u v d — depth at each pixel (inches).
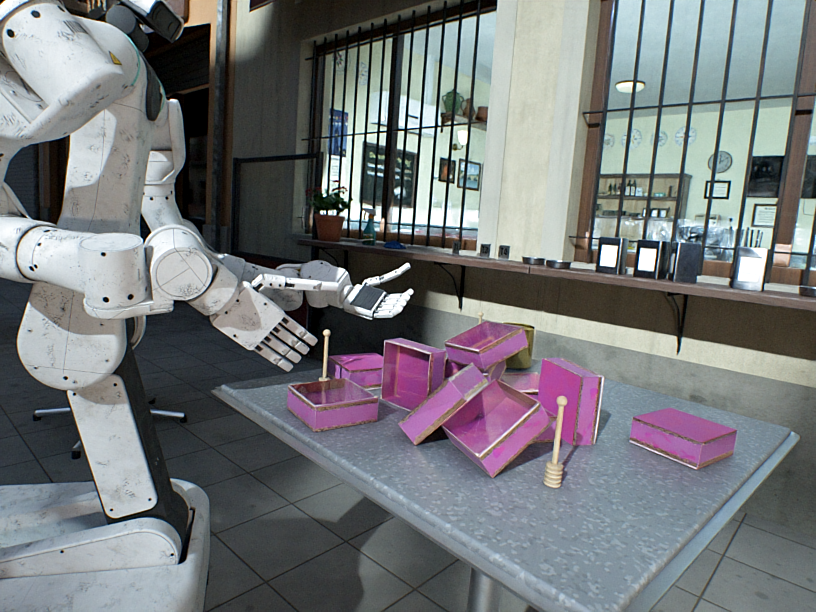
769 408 76.88
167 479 41.25
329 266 51.02
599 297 94.05
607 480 25.33
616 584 17.62
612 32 91.05
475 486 23.91
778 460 29.93
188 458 85.34
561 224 98.00
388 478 24.11
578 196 99.62
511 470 25.77
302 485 79.48
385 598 56.46
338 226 132.12
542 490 23.94
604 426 32.66
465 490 23.48
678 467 27.30
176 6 196.94
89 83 25.71
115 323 33.60
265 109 163.39
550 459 27.33
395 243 117.75
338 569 60.71
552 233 99.34
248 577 58.17
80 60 25.62
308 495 76.71
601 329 94.10
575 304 97.25
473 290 112.92
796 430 74.67
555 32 96.86
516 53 102.67
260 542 64.69
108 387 35.99
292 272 51.96
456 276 115.84
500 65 104.98
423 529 20.89
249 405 32.60
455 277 116.05
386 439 28.48
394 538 67.61
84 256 25.08
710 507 23.29
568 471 26.05
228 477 80.19
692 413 36.26
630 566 18.66
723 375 80.91
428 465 25.71
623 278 78.91
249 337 31.46
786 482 75.78
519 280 105.09
